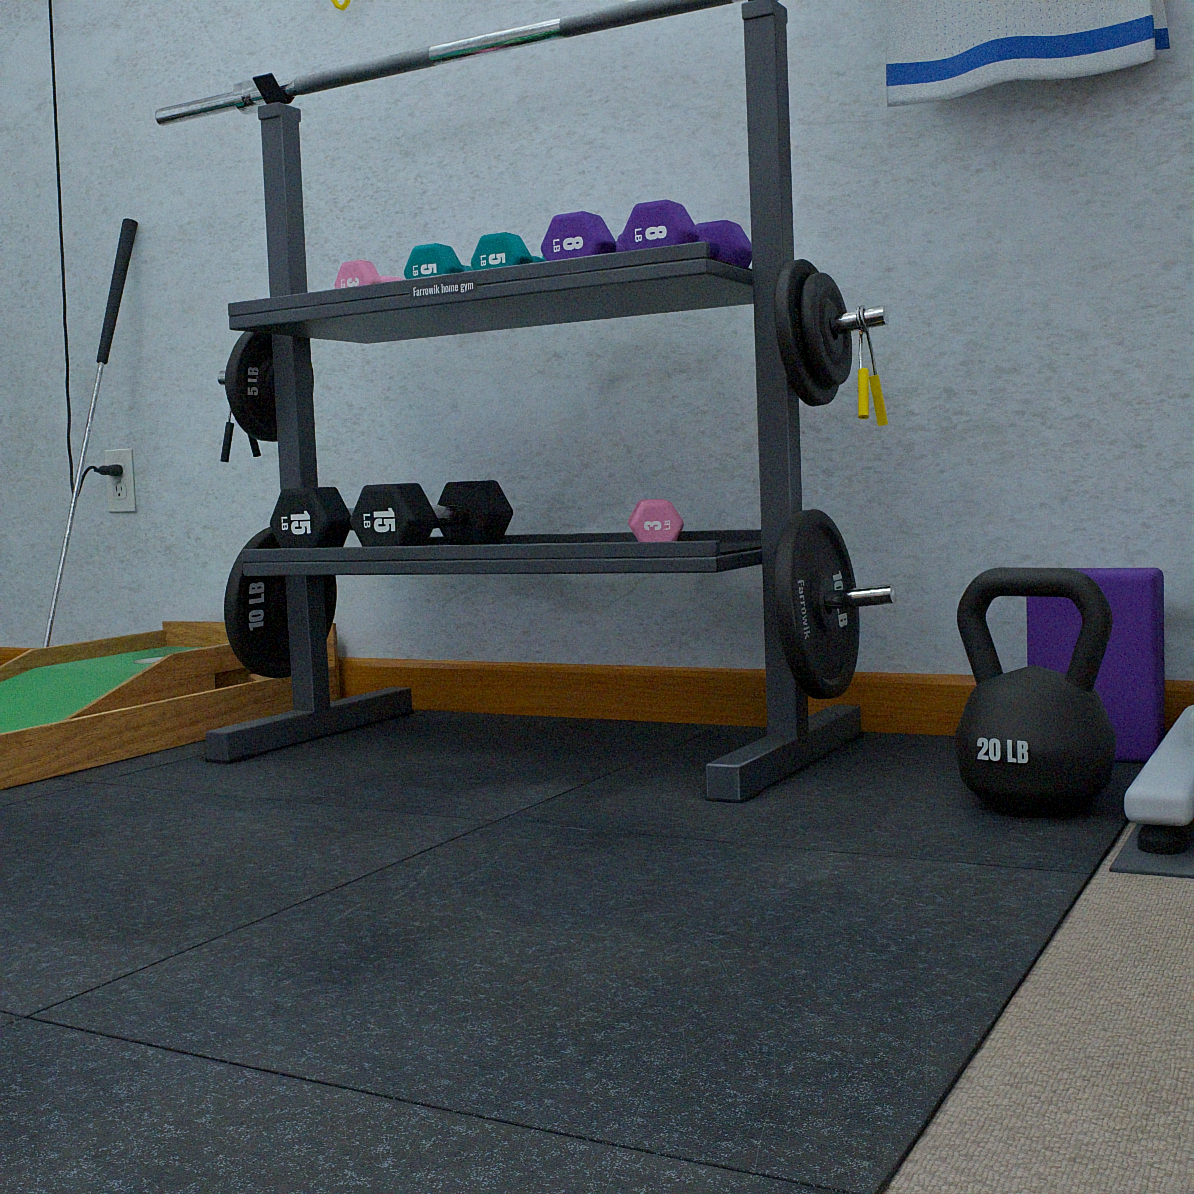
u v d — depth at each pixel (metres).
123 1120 0.812
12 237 2.692
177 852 1.433
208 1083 0.861
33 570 2.745
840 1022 0.919
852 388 1.936
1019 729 1.400
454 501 2.007
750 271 1.677
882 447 1.924
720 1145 0.755
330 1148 0.769
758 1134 0.766
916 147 1.864
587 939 1.110
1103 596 1.407
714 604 2.064
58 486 2.691
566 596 2.181
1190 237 1.716
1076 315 1.788
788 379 1.624
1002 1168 0.726
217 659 2.214
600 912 1.178
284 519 1.915
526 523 2.203
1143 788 1.278
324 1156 0.760
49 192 2.633
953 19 1.752
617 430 2.113
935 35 1.763
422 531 1.851
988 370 1.847
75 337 2.634
